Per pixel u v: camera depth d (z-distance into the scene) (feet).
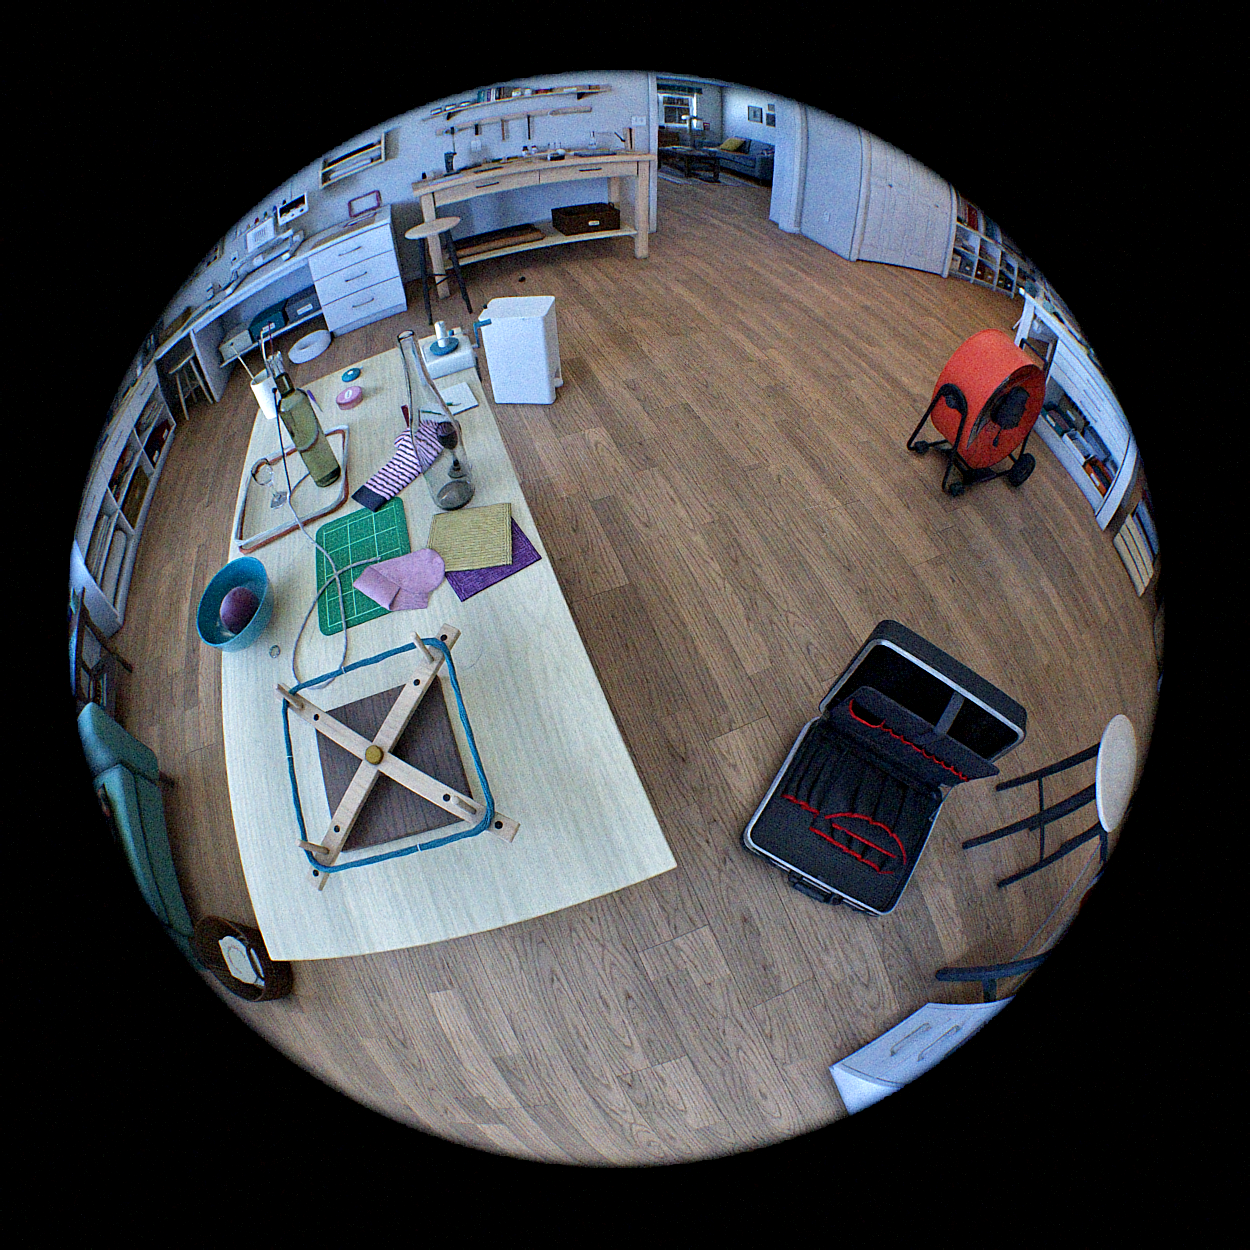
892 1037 2.648
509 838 1.802
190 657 5.023
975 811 4.078
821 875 3.743
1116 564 5.699
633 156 7.312
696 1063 3.084
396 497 2.839
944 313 9.749
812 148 8.654
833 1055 2.956
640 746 4.596
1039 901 3.359
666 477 6.196
